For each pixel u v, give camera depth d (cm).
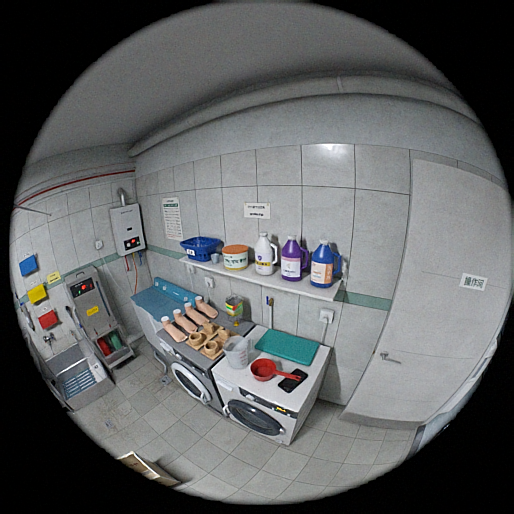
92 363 160.9
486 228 45.7
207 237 160.4
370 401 106.7
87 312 147.6
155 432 108.9
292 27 39.1
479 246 50.5
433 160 66.3
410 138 69.7
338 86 69.6
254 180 124.5
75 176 134.3
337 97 81.3
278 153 110.4
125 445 77.1
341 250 109.4
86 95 48.5
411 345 82.4
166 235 196.9
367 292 107.5
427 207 64.4
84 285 145.2
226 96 113.5
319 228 112.5
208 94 109.3
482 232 47.9
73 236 148.1
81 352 150.0
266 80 94.9
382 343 92.9
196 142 139.9
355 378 128.7
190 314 156.1
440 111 51.5
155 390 159.6
